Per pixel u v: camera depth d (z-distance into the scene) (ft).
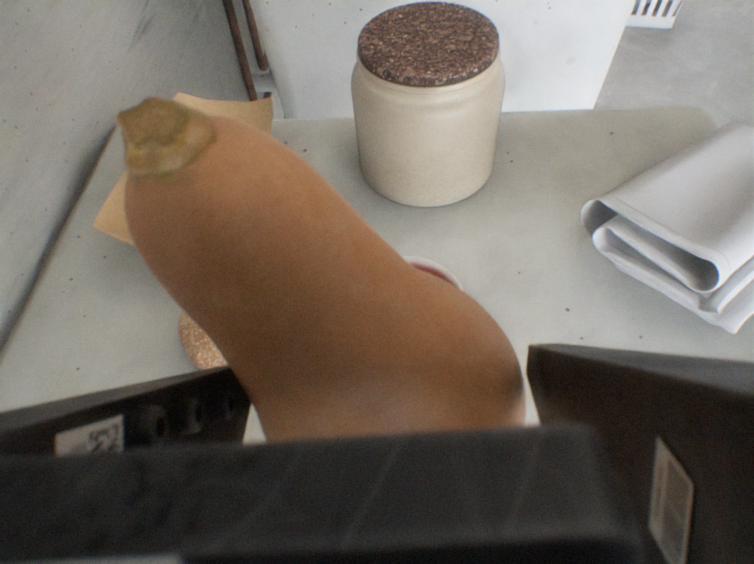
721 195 1.324
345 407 0.341
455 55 1.339
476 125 1.411
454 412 0.376
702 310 1.149
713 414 0.172
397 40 1.395
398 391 0.347
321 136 1.825
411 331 0.348
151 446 0.266
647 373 0.219
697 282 1.170
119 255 1.560
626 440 0.246
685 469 0.193
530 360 0.433
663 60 6.109
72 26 1.809
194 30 2.840
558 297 1.388
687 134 1.725
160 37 2.449
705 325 1.316
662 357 0.269
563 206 1.573
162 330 1.399
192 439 0.333
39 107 1.642
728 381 0.177
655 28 6.501
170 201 0.259
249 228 0.263
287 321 0.295
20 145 1.560
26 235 1.579
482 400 0.390
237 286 0.277
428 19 1.447
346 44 2.448
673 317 1.334
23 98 1.575
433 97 1.346
